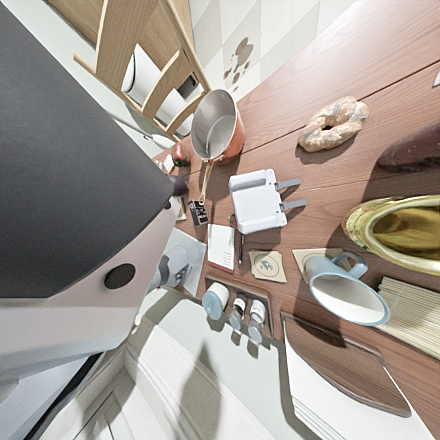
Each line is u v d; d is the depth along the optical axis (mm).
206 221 458
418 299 246
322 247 299
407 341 259
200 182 478
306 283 327
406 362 273
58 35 887
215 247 467
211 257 484
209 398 353
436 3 225
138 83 903
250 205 296
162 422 380
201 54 1207
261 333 320
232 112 363
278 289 366
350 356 278
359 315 222
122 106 1093
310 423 240
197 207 437
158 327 539
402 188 240
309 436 315
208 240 482
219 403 344
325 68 273
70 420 427
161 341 490
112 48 461
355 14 256
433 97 225
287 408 341
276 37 909
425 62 227
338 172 272
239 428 315
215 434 315
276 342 452
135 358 473
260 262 374
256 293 374
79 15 914
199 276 536
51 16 884
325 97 274
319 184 288
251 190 299
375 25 246
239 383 377
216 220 458
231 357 425
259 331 317
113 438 396
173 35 971
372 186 254
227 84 1104
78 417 438
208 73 1189
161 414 381
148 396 420
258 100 337
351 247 277
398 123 237
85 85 931
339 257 262
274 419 330
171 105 1092
